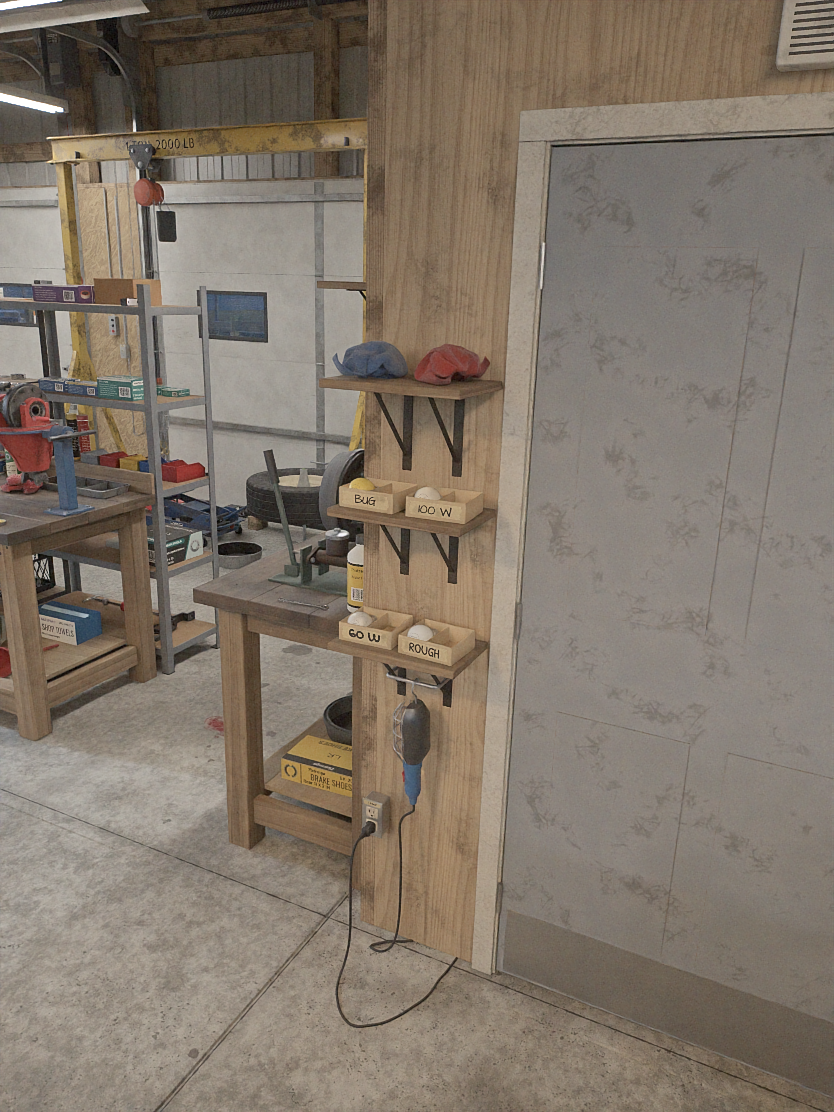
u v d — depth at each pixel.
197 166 6.458
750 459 1.693
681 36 1.558
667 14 1.559
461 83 1.753
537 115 1.691
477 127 1.762
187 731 3.517
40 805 2.996
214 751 3.373
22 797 3.038
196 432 6.866
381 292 1.951
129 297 3.682
